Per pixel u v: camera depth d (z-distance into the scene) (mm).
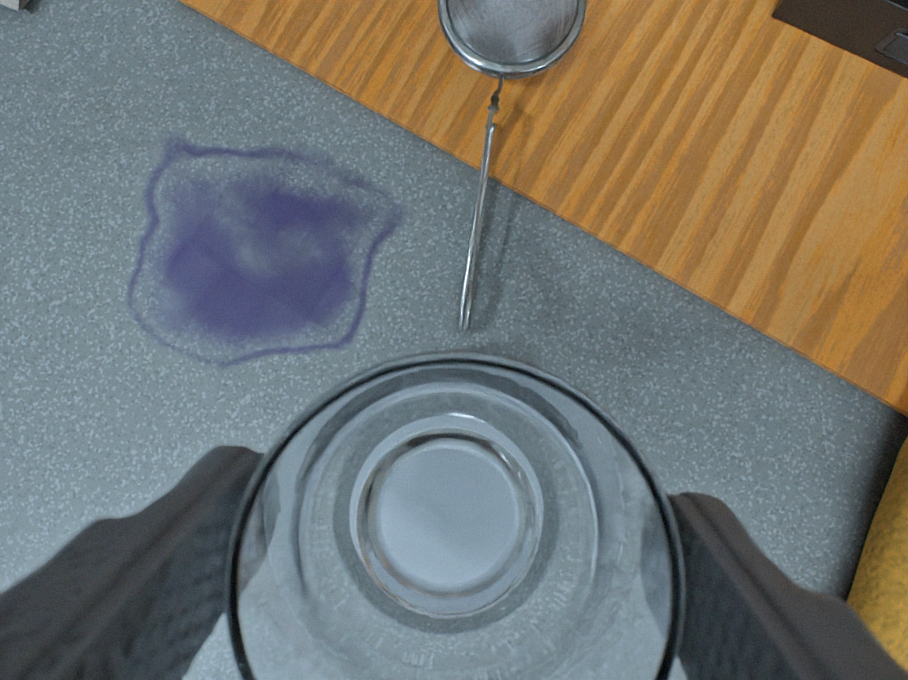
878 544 186
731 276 209
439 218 214
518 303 210
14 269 210
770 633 73
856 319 207
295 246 212
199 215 213
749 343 209
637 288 211
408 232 214
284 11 222
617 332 209
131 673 71
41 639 61
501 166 214
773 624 75
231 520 99
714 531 97
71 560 75
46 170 216
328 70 219
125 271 210
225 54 223
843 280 209
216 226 213
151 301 209
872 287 209
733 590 83
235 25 221
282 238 212
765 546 199
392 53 220
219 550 96
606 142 216
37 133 218
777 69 221
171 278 210
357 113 220
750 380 207
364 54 220
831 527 200
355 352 207
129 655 70
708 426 204
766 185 214
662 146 216
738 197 213
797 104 219
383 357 207
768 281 209
